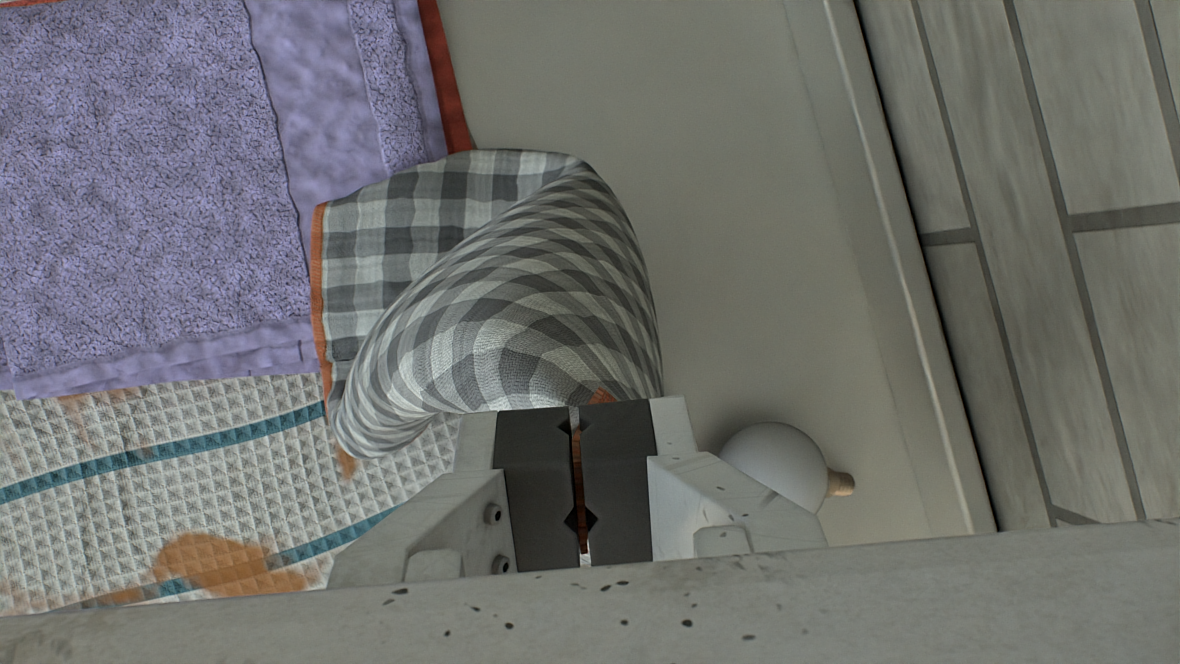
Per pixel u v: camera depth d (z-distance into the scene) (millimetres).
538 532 134
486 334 204
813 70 489
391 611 93
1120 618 86
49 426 472
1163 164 298
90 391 451
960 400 473
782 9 503
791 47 504
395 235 452
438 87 472
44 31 434
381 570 111
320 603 96
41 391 445
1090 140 328
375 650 89
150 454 478
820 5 458
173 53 442
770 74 504
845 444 520
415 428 362
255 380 482
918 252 466
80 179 441
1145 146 303
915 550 97
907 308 469
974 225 418
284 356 460
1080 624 86
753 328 510
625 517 134
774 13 502
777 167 507
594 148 496
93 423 474
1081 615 87
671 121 499
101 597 479
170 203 446
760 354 512
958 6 379
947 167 425
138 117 442
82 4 438
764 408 513
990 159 390
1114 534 97
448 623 91
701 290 506
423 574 110
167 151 445
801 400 516
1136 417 349
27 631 95
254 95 447
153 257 446
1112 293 341
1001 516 477
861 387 519
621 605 92
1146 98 296
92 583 478
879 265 484
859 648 85
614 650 87
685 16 497
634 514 134
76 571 477
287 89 448
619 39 494
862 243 496
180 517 481
